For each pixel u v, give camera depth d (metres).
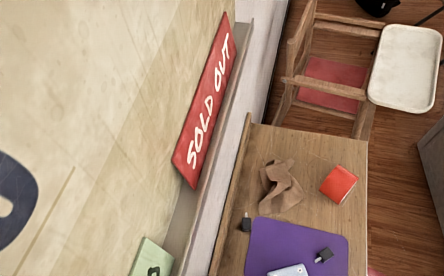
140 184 0.274
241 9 0.681
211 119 0.432
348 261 0.895
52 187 0.167
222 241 0.917
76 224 0.193
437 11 1.999
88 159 0.193
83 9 0.167
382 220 1.703
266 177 1.005
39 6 0.140
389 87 1.230
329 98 1.436
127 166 0.244
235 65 0.504
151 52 0.251
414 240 1.645
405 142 1.924
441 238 1.643
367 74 1.507
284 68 2.295
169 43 0.283
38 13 0.140
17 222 0.149
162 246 0.368
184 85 0.343
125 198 0.251
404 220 1.696
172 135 0.333
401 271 1.578
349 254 0.904
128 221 0.264
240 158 1.016
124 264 0.272
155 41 0.255
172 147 0.340
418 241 1.641
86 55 0.174
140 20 0.226
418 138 1.932
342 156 1.058
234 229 0.961
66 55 0.160
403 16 2.461
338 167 0.938
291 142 1.099
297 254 0.909
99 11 0.180
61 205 0.176
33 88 0.143
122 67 0.212
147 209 0.300
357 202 0.977
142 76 0.243
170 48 0.288
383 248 1.633
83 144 0.185
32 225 0.158
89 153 0.193
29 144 0.147
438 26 2.378
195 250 0.645
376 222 1.699
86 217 0.202
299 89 1.477
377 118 2.023
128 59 0.218
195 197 0.395
